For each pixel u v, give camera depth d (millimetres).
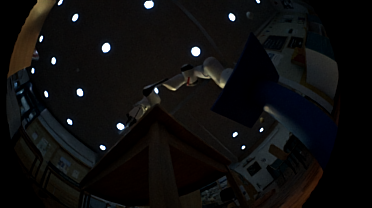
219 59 2447
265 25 1912
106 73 2148
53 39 1240
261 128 4274
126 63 2155
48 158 1061
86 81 2101
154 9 1738
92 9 1358
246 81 329
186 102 2572
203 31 2022
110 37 1828
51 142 1517
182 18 1918
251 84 334
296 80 751
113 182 559
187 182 666
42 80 1559
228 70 504
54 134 1896
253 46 276
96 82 2176
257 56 294
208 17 1956
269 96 248
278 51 1248
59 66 1685
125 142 391
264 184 2616
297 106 140
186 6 1643
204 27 1893
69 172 1525
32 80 1282
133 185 594
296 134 134
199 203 857
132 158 334
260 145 4413
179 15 1878
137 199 816
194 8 1678
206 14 1918
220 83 617
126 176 519
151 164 220
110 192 688
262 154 3954
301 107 126
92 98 2312
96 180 426
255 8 1805
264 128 4388
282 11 1358
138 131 376
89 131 2702
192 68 891
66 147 2192
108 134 2851
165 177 179
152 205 126
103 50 1910
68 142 2200
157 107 347
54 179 800
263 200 694
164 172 190
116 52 2006
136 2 1579
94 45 1804
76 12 1208
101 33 1729
